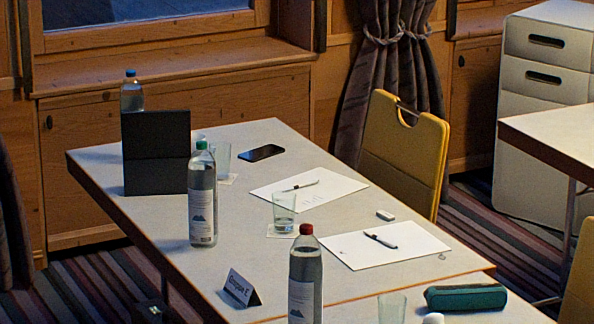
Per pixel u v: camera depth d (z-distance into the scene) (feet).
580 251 10.039
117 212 11.922
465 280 10.497
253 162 12.961
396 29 16.928
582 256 10.017
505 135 14.221
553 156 13.490
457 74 18.246
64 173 15.905
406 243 11.126
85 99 15.682
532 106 17.078
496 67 18.533
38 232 15.996
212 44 17.290
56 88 15.434
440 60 18.024
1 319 14.909
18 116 15.381
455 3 17.658
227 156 13.127
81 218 16.214
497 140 17.601
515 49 17.020
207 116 16.584
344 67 17.316
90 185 12.631
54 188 15.908
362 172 13.174
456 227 17.493
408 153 12.458
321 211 11.812
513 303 10.121
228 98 16.643
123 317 14.981
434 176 12.114
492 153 18.997
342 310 9.985
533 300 15.477
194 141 12.928
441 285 10.040
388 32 16.922
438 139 12.040
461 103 18.448
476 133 18.756
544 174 17.239
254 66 16.596
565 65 16.581
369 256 10.873
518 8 19.291
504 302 9.993
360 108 17.024
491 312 9.976
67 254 16.579
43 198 15.919
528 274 16.145
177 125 11.988
